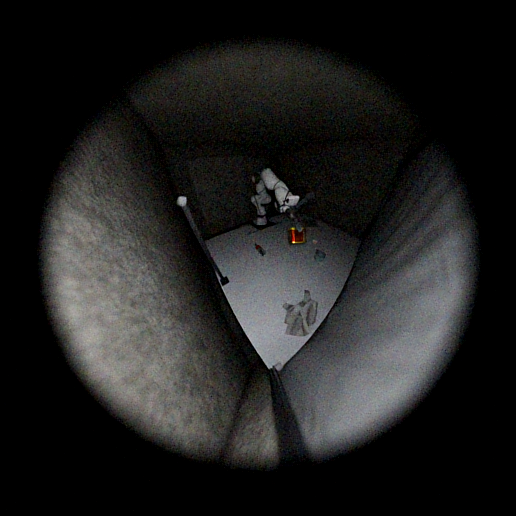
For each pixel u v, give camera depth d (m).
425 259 0.075
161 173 0.748
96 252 0.095
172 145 0.929
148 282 0.256
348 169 1.166
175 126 0.565
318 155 1.435
